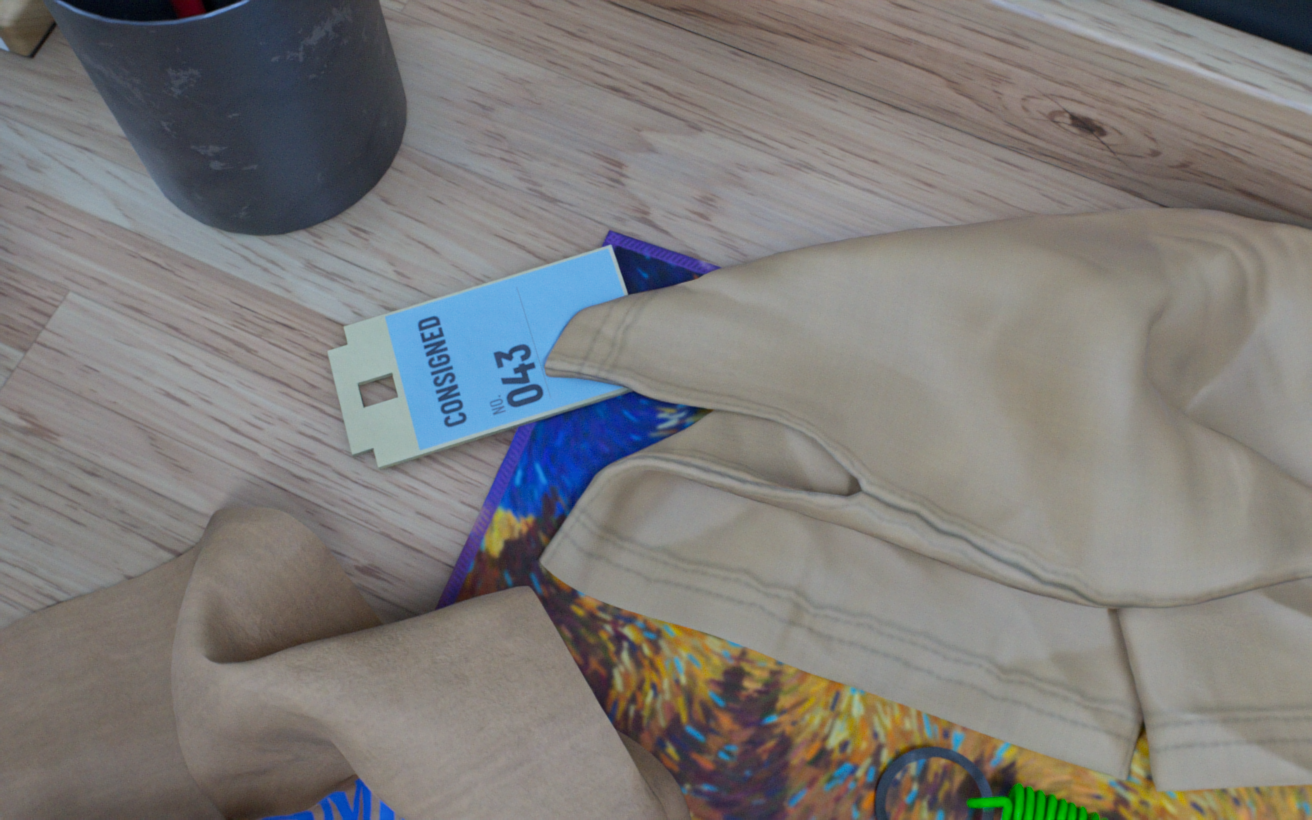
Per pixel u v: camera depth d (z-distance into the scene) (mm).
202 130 374
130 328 415
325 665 302
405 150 437
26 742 362
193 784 362
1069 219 398
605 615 376
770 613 368
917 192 427
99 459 400
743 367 387
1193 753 345
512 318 408
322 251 424
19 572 388
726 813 356
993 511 372
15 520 393
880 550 378
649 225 425
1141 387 351
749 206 426
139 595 383
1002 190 426
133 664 375
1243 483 361
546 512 387
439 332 408
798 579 373
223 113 368
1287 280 379
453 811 290
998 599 372
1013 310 375
